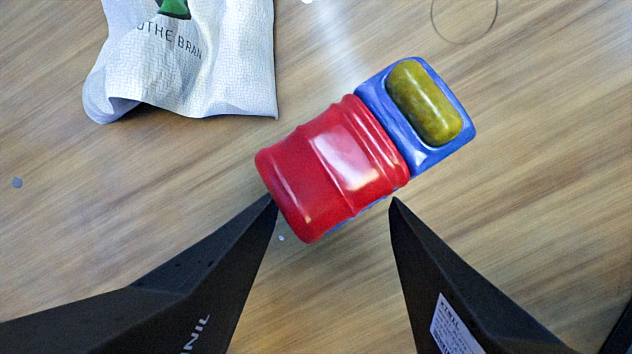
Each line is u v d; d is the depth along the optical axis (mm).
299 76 206
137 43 141
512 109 200
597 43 192
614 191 204
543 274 214
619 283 212
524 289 216
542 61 195
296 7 200
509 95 199
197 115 186
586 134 200
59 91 217
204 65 184
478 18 194
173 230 226
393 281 221
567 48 194
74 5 208
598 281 212
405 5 196
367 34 200
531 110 200
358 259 221
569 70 195
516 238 212
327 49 202
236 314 71
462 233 214
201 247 59
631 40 191
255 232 74
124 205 226
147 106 215
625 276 211
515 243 212
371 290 223
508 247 213
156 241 228
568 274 213
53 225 232
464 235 214
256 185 218
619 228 207
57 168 225
